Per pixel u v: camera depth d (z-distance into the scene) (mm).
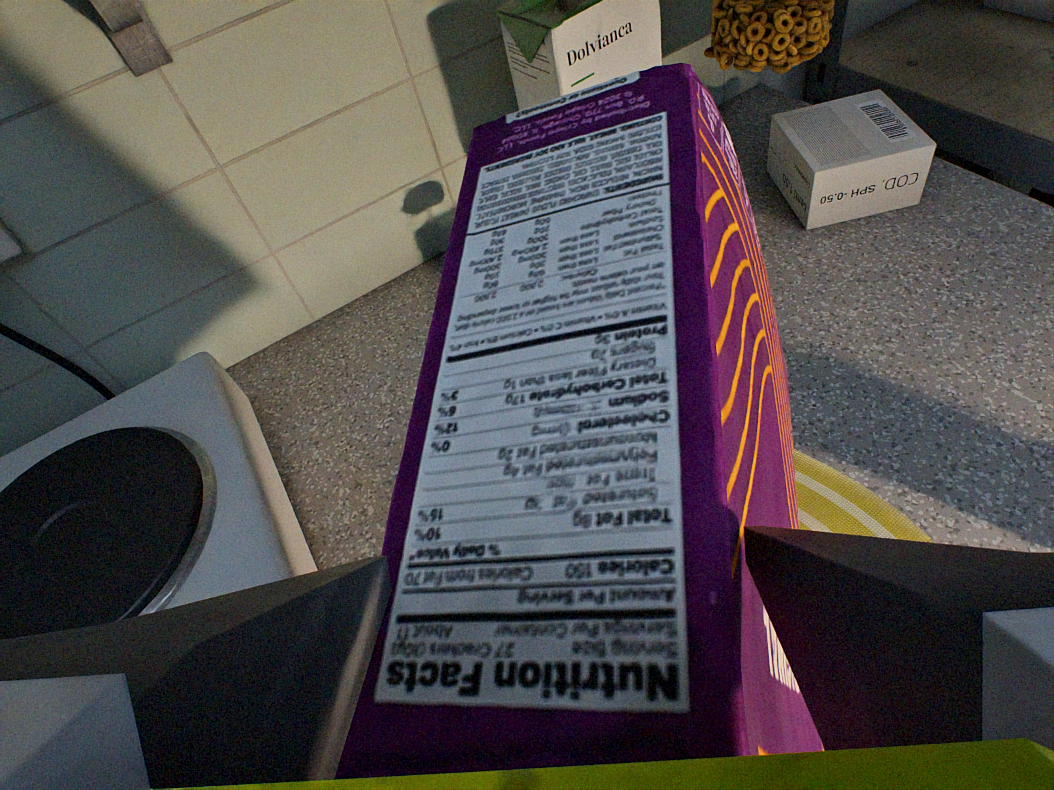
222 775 56
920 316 441
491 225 155
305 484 453
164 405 427
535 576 101
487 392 127
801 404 416
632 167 146
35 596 339
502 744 90
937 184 519
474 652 99
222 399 422
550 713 90
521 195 157
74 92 383
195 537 350
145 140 416
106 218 431
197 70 408
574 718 88
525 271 141
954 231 484
